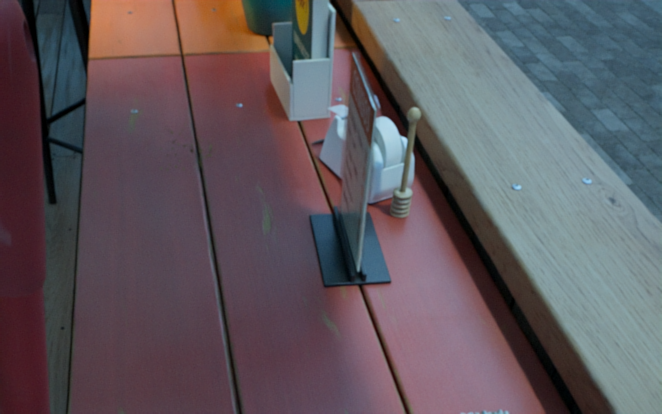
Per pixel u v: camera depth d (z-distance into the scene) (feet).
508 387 1.650
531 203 1.913
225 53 2.915
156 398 1.582
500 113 2.277
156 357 1.671
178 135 2.411
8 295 0.740
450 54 2.590
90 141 2.358
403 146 2.090
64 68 9.619
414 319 1.803
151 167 2.260
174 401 1.578
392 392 1.624
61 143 6.689
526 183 1.984
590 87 9.907
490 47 2.651
